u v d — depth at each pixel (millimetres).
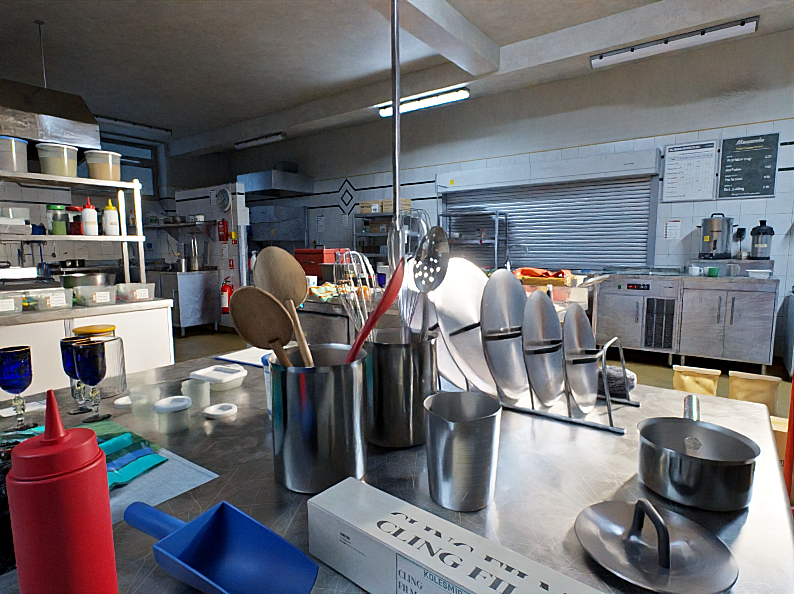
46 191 6990
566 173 5202
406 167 6809
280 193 8588
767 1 3249
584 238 5336
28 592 283
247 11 3754
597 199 5207
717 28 3511
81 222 2548
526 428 732
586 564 419
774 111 4248
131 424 885
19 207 6739
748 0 3310
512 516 494
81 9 3706
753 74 4312
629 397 838
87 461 296
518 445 670
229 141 7272
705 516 492
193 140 7896
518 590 316
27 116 3568
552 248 5572
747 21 3401
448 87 4851
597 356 772
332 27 4037
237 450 769
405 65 4896
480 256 6169
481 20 3929
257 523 419
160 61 4750
